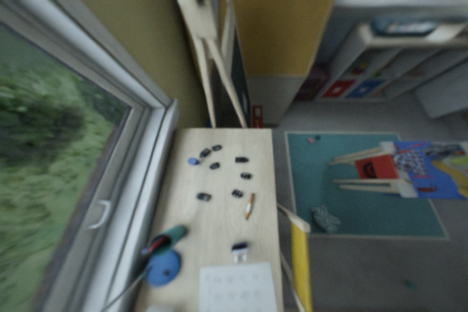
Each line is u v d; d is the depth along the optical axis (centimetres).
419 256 96.2
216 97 58.1
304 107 150.1
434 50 92.7
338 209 108.6
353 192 113.5
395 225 103.6
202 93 96.4
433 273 92.4
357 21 95.9
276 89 87.1
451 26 92.4
